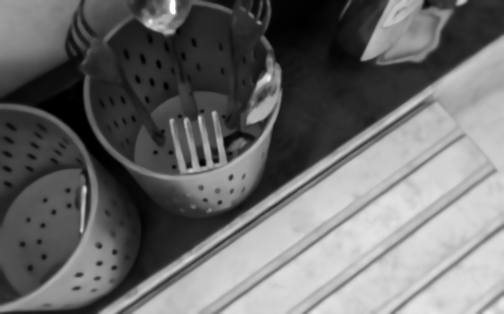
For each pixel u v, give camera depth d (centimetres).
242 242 42.0
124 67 33.2
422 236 42.4
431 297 40.8
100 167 30.7
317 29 45.7
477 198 43.5
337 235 42.3
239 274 41.2
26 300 24.7
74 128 37.7
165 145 41.5
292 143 42.3
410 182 43.8
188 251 40.0
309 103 43.4
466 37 45.7
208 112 42.5
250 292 40.8
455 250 42.6
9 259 38.4
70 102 34.4
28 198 39.9
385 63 44.7
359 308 40.5
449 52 45.2
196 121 42.2
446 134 45.4
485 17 46.4
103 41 28.6
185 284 40.9
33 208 39.7
